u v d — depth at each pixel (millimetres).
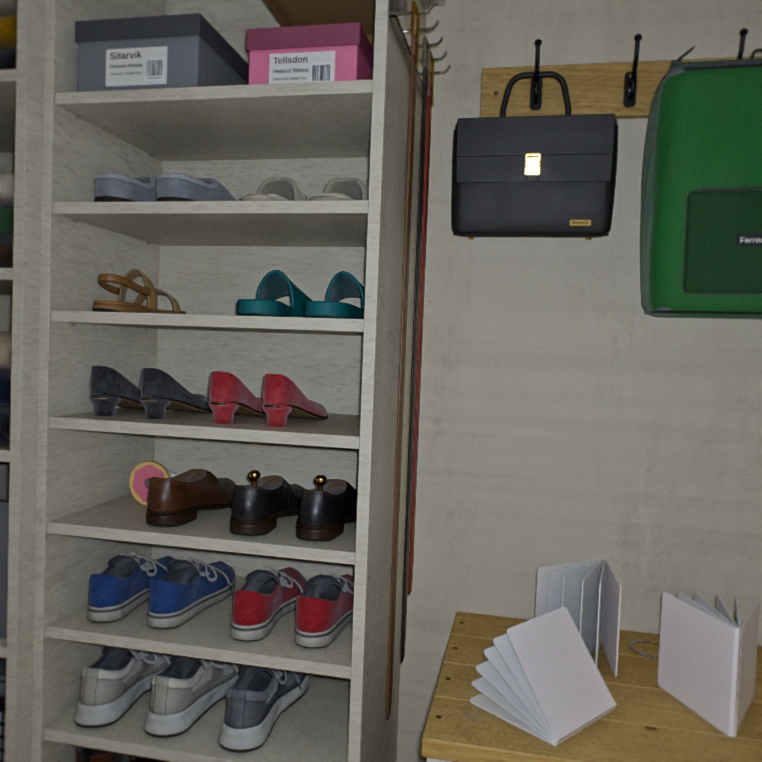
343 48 1112
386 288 1124
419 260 1190
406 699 1440
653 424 1325
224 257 1482
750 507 1295
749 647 1036
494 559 1395
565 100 1292
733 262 1086
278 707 1271
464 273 1389
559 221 1246
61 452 1221
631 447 1335
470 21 1371
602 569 1216
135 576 1280
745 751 939
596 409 1346
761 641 1299
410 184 1068
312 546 1106
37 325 1174
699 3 1286
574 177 1214
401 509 1365
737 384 1293
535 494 1374
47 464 1186
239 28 1459
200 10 1476
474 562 1403
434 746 939
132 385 1275
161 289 1514
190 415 1293
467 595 1408
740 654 969
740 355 1290
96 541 1334
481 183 1256
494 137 1226
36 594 1194
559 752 920
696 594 1114
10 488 1152
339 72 1114
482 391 1389
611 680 1131
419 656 1432
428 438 1414
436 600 1421
